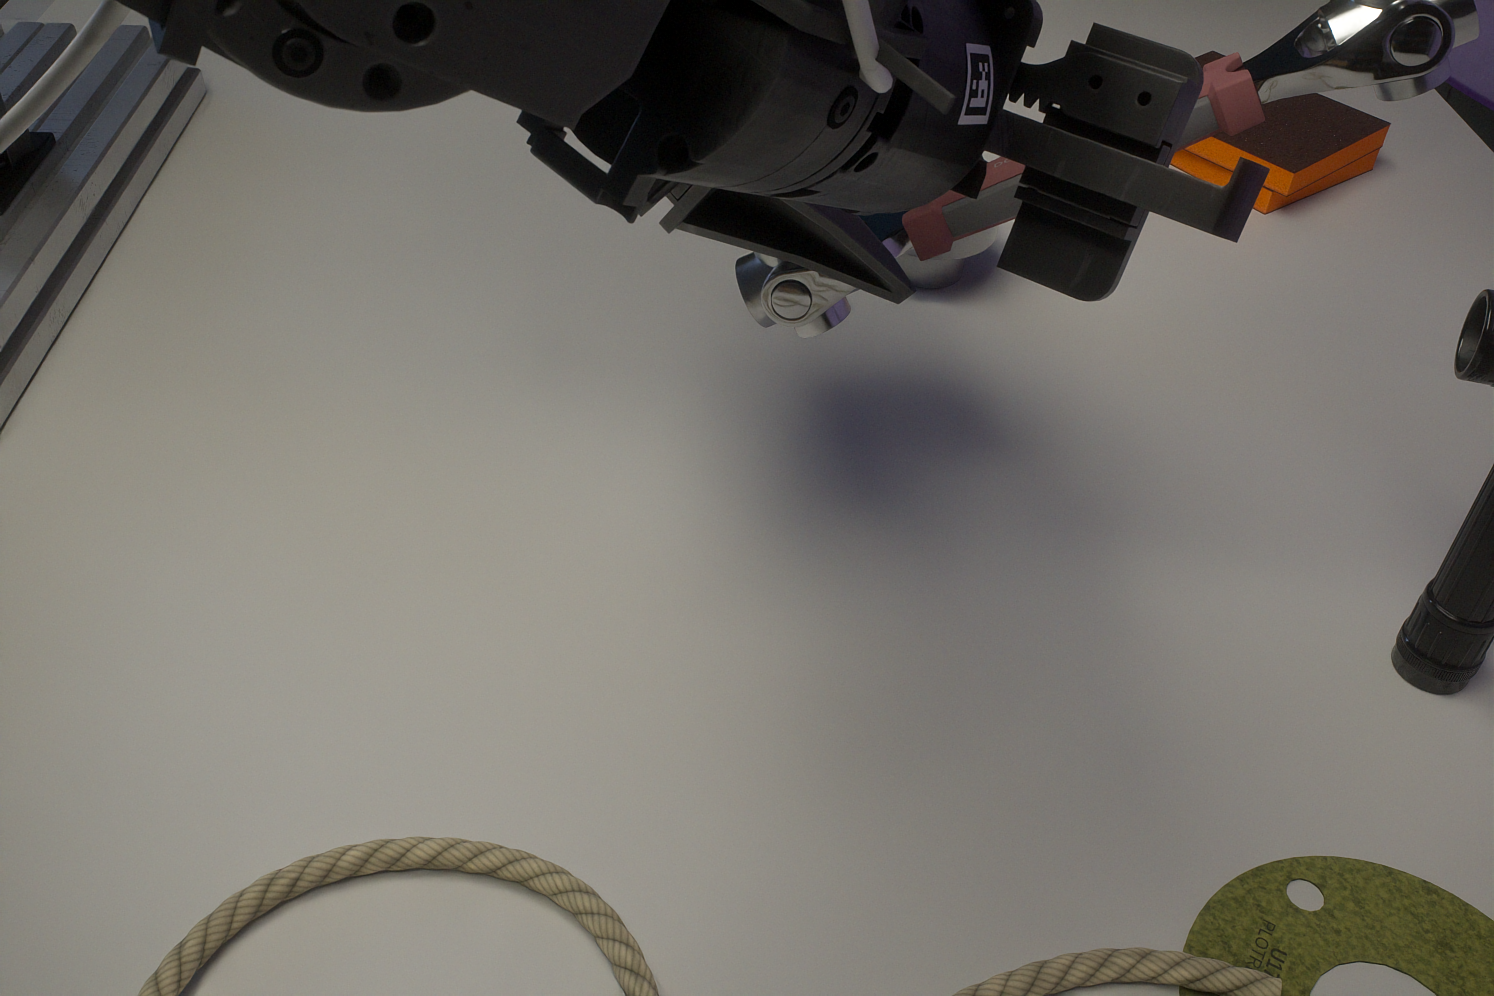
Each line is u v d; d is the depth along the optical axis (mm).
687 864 419
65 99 694
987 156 778
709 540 528
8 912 397
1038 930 407
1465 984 399
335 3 182
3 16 871
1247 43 918
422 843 410
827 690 474
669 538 528
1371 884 423
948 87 284
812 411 592
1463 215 750
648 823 429
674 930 402
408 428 572
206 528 521
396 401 585
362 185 723
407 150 754
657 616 497
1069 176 311
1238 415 604
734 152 237
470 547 519
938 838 430
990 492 557
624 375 606
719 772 445
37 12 877
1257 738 466
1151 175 302
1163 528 545
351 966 389
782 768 448
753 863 420
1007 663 487
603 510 538
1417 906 418
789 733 459
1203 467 575
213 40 188
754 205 468
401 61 191
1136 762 456
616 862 418
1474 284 696
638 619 495
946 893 415
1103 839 432
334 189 718
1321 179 757
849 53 231
